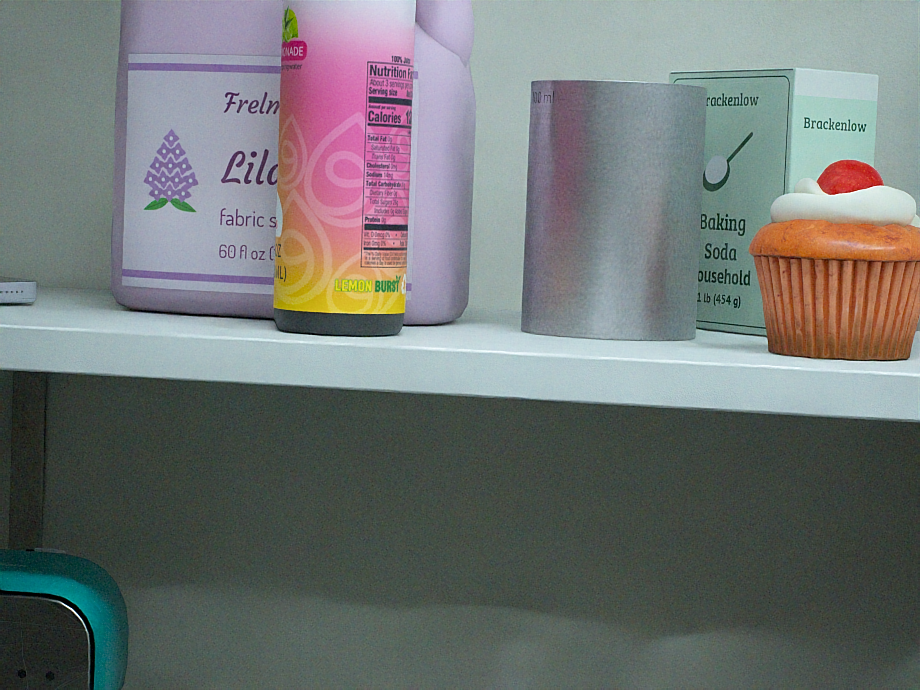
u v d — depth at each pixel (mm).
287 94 917
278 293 925
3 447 1227
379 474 1190
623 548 1169
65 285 1215
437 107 988
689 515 1161
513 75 1165
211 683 1213
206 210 997
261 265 992
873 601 1147
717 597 1161
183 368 892
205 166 996
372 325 916
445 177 995
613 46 1155
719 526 1159
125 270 1017
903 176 1132
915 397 841
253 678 1209
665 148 960
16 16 1212
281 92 923
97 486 1219
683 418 1159
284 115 920
